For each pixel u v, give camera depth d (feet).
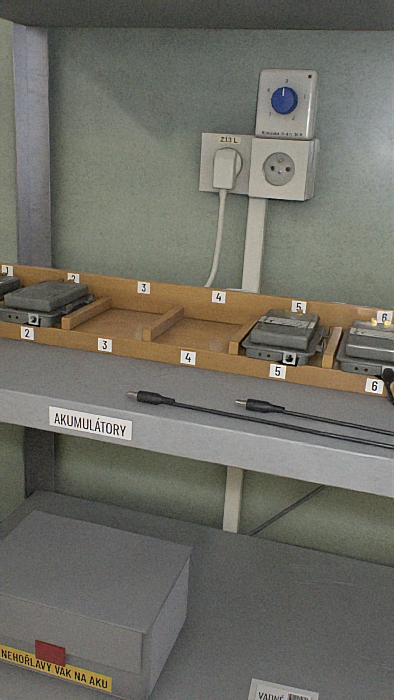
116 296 2.325
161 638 2.351
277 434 1.546
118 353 2.023
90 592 2.326
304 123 2.499
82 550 2.557
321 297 2.936
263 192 2.605
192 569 3.030
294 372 1.870
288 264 2.938
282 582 2.976
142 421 1.620
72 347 2.066
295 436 1.541
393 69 2.588
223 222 2.784
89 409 1.657
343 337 2.010
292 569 3.070
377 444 1.509
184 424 1.587
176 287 2.247
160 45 2.828
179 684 2.389
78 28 2.912
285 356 1.853
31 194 3.133
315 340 1.963
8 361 1.924
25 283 2.421
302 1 2.062
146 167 3.004
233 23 2.526
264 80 2.495
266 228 2.920
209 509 3.436
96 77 2.952
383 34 2.564
